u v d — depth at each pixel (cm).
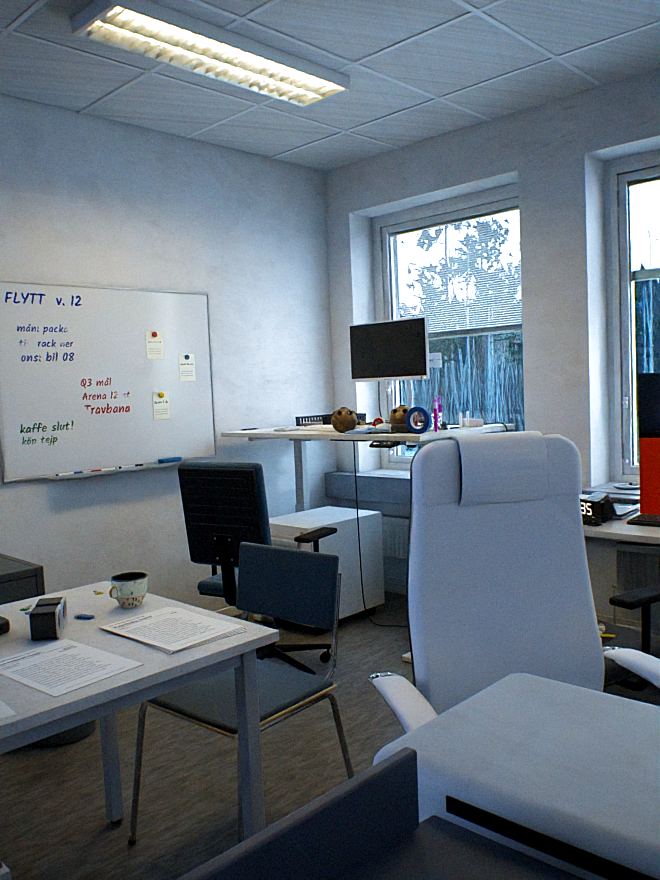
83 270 373.6
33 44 294.3
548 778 39.8
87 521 378.3
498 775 40.4
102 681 152.5
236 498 312.0
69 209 367.4
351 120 398.6
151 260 401.3
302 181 478.7
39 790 253.6
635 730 44.7
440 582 163.2
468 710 48.6
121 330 388.0
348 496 485.6
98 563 383.1
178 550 417.8
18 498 352.7
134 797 220.3
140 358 396.3
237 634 178.8
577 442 387.4
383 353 413.8
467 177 418.8
